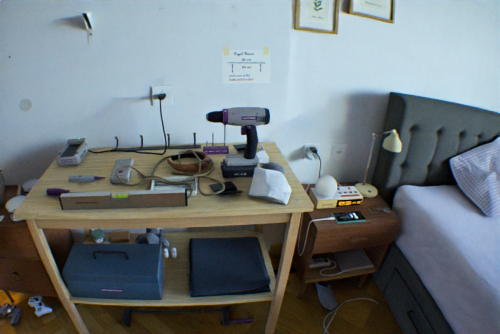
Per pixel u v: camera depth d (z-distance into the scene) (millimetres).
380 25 1210
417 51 1274
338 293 1550
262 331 1364
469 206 1224
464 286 871
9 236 1124
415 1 1132
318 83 1357
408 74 1341
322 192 1327
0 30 1017
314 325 1375
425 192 1356
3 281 1267
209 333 1358
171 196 910
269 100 1321
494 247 924
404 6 1151
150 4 1074
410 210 1296
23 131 1280
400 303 1257
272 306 1218
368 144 1536
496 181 1194
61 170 1142
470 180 1274
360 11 1159
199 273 1273
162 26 1126
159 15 1102
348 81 1356
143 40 1148
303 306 1490
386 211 1289
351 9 1148
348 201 1344
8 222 1108
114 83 1227
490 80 1348
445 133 1322
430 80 1357
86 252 1194
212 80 1260
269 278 1205
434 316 979
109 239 1502
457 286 917
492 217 1119
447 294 966
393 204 1453
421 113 1251
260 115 989
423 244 1179
